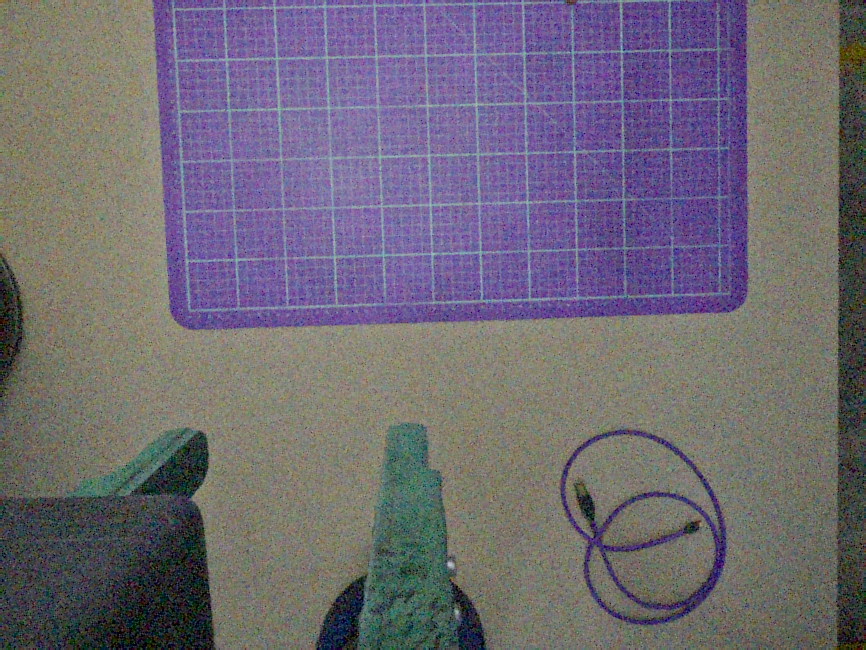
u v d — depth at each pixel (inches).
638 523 23.19
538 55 22.08
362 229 22.22
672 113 22.32
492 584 23.15
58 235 22.02
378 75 21.95
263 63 21.81
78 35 21.68
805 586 23.51
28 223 21.96
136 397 22.40
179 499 2.08
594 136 22.29
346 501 22.82
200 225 22.04
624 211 22.46
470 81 22.06
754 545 23.37
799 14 22.37
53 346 22.22
